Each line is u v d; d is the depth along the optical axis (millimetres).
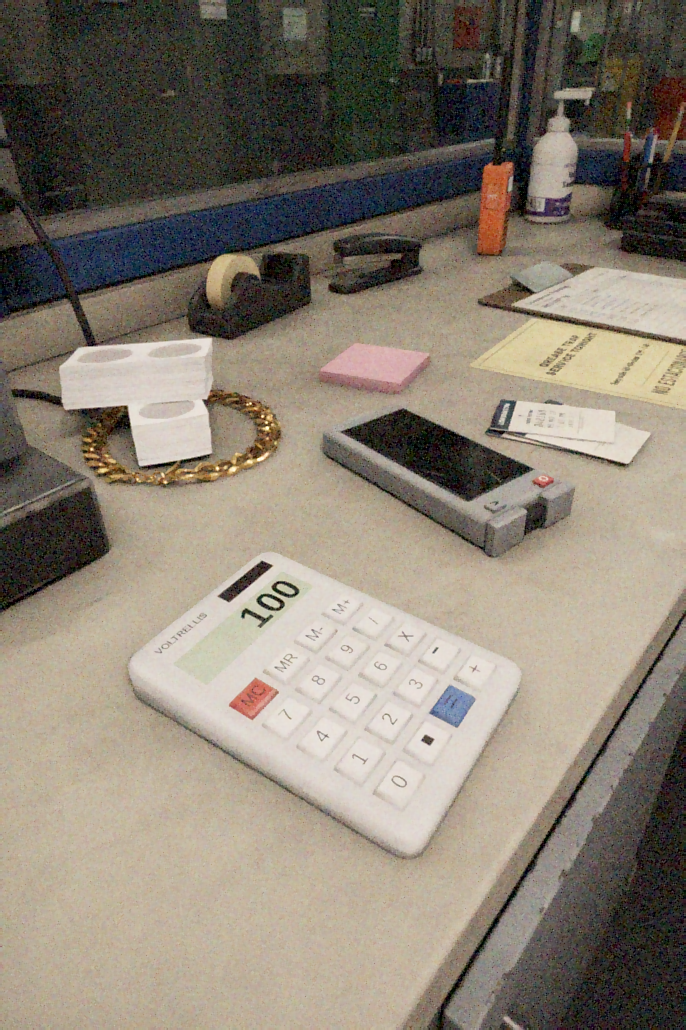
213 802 258
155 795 261
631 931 1055
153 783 265
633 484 441
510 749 274
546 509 392
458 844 241
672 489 435
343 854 239
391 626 313
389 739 261
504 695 282
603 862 577
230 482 458
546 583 360
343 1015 199
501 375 601
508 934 381
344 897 227
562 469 460
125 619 346
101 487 457
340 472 465
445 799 244
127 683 309
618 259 936
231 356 660
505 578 365
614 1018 960
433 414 538
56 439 519
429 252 1002
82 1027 198
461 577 366
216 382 606
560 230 1107
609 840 552
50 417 553
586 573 366
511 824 247
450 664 295
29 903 228
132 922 222
